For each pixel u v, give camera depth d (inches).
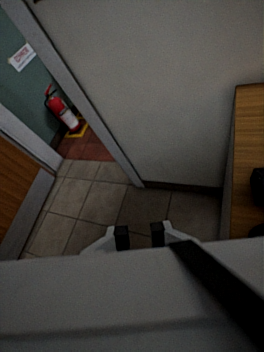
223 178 35.90
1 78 54.75
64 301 2.36
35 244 53.64
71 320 2.09
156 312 2.08
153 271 2.74
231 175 15.80
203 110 23.16
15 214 51.66
